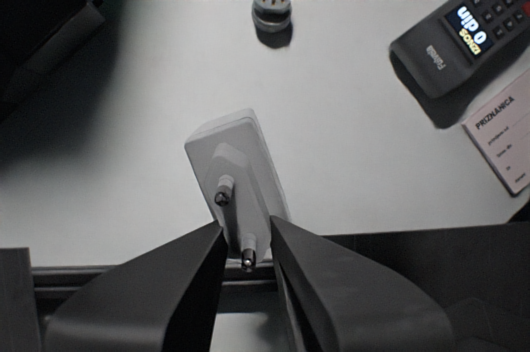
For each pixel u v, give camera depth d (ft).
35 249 1.585
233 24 1.555
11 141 1.554
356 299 0.257
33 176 1.566
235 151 0.458
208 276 0.355
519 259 1.533
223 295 1.623
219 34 1.556
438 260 1.521
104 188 1.579
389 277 0.287
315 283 0.283
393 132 1.603
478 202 1.635
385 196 1.619
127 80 1.555
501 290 1.539
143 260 0.321
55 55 1.419
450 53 1.433
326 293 0.267
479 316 1.511
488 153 1.593
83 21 1.367
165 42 1.550
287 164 1.597
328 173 1.605
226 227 0.425
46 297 1.498
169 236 1.600
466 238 1.519
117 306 0.244
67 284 1.515
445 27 1.448
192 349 0.348
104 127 1.564
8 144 1.554
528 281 1.541
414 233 1.510
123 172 1.578
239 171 0.413
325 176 1.606
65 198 1.576
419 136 1.608
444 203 1.630
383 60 1.583
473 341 1.478
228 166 0.411
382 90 1.591
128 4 1.535
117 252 1.597
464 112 1.608
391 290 0.267
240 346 1.640
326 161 1.602
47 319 1.605
